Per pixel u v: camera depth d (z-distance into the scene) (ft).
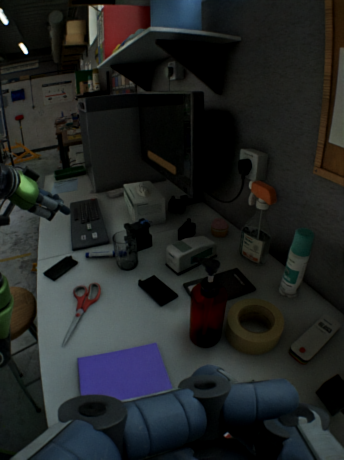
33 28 17.789
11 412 3.270
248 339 1.534
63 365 1.504
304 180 2.035
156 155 3.450
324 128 1.651
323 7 1.292
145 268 2.461
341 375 1.330
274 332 1.563
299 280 1.950
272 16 1.748
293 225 2.272
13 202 1.348
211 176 3.469
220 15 2.343
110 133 3.818
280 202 2.374
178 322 1.879
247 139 2.604
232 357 1.582
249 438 0.194
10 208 1.409
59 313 1.926
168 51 2.339
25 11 13.233
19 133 20.414
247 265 2.462
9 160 20.051
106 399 0.188
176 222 3.245
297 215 2.200
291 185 2.191
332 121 1.580
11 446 2.705
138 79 4.574
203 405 0.198
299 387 1.318
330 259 1.922
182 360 1.581
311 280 2.163
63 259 2.520
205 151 3.460
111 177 4.145
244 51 2.230
